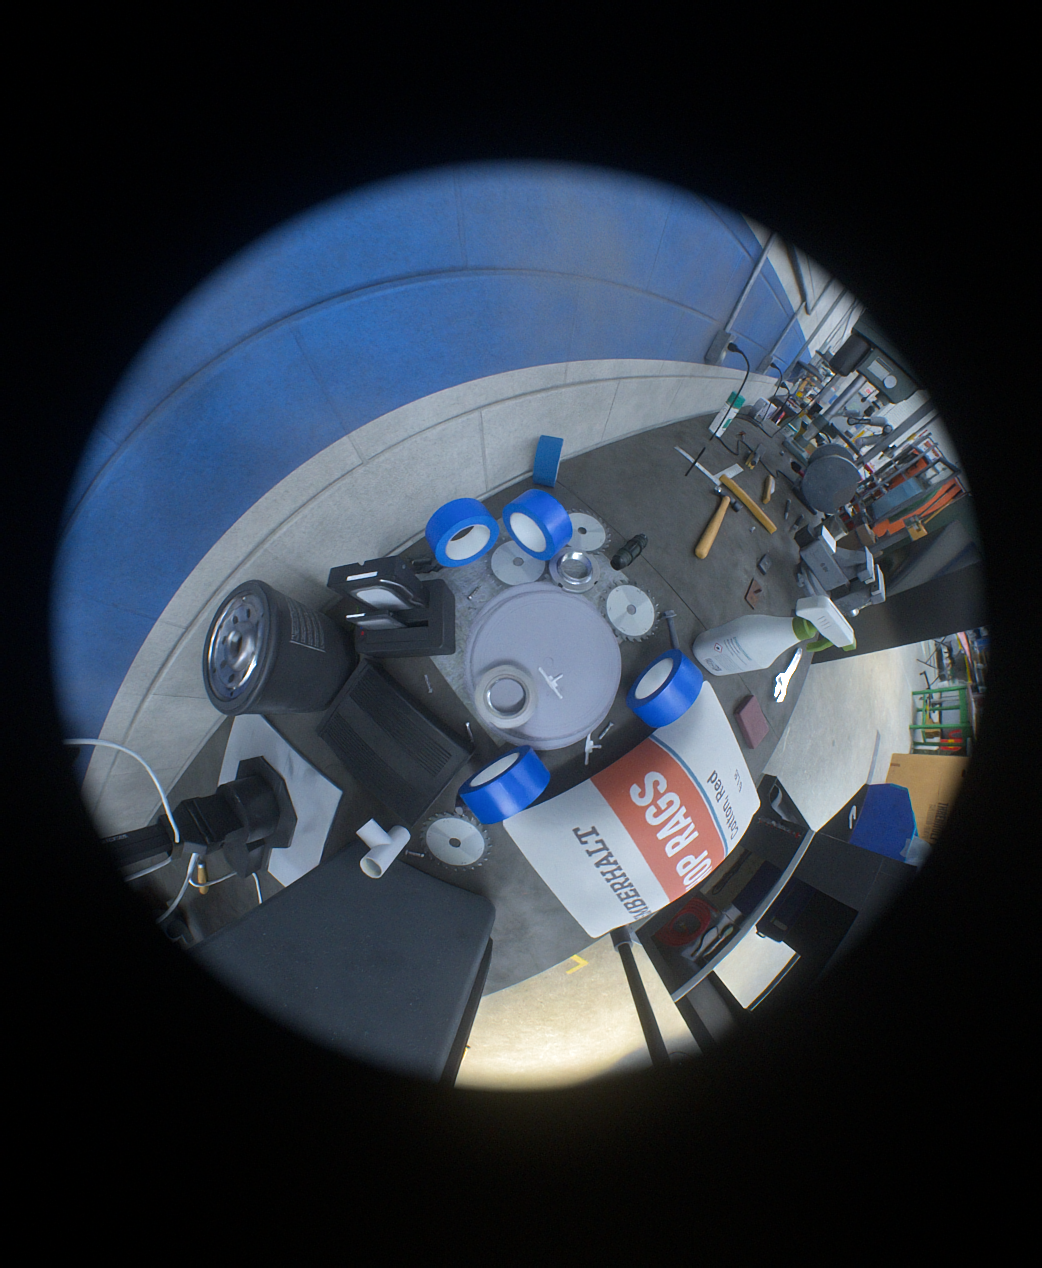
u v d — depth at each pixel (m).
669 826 0.206
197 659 0.220
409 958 0.113
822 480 0.443
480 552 0.422
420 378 0.208
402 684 0.373
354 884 0.182
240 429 0.115
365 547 0.390
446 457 0.352
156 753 0.184
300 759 0.312
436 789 0.283
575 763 0.344
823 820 0.814
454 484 0.418
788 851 0.394
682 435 0.629
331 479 0.246
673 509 0.500
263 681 0.180
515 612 0.402
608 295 0.182
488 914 0.220
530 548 0.418
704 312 0.240
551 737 0.349
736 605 0.431
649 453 0.568
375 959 0.097
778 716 0.358
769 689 0.376
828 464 0.391
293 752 0.314
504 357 0.238
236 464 0.136
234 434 0.113
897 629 0.513
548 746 0.346
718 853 0.188
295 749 0.321
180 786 0.242
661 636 0.406
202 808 0.153
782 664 0.393
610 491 0.504
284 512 0.225
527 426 0.393
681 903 0.548
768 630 0.237
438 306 0.135
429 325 0.152
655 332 0.278
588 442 0.546
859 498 1.343
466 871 0.282
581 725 0.354
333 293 0.073
